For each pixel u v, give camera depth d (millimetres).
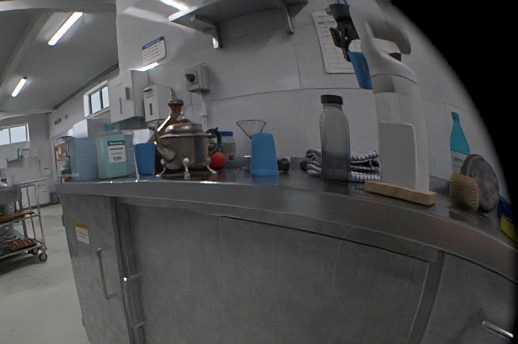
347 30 372
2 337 1665
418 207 244
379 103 275
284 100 930
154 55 1340
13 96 5871
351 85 689
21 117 7487
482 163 220
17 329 1755
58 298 2164
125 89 1420
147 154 827
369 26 202
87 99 6022
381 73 240
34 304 2091
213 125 1248
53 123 7767
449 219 196
